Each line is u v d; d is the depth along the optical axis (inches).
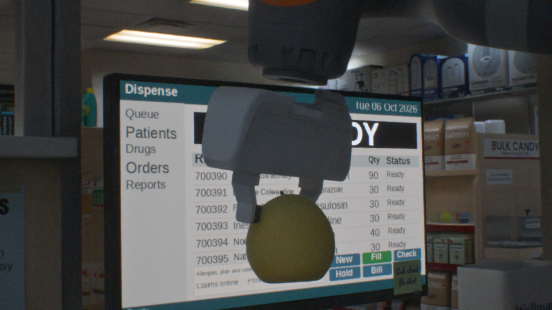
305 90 43.06
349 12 27.63
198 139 38.85
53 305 39.37
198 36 310.90
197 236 38.51
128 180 36.53
